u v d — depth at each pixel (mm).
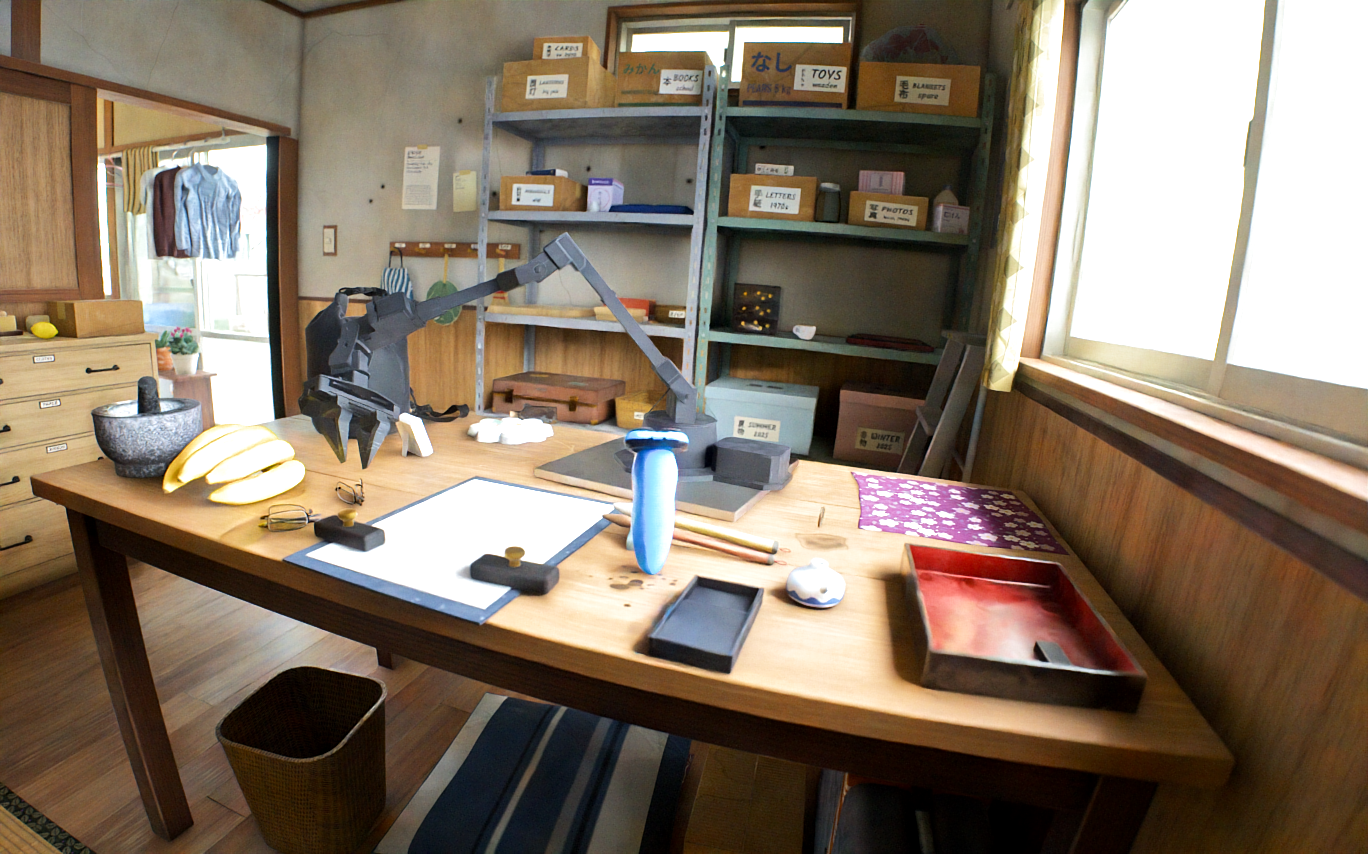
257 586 695
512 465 1024
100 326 1742
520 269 881
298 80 2770
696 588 633
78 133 1848
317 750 1117
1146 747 417
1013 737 441
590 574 661
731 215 2072
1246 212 617
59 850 840
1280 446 478
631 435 628
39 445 1594
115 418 745
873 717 468
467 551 678
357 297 2930
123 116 3188
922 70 1772
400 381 1131
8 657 1282
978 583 688
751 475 967
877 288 2305
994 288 1359
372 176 2774
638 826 990
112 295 3483
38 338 1628
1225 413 620
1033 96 1085
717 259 2440
